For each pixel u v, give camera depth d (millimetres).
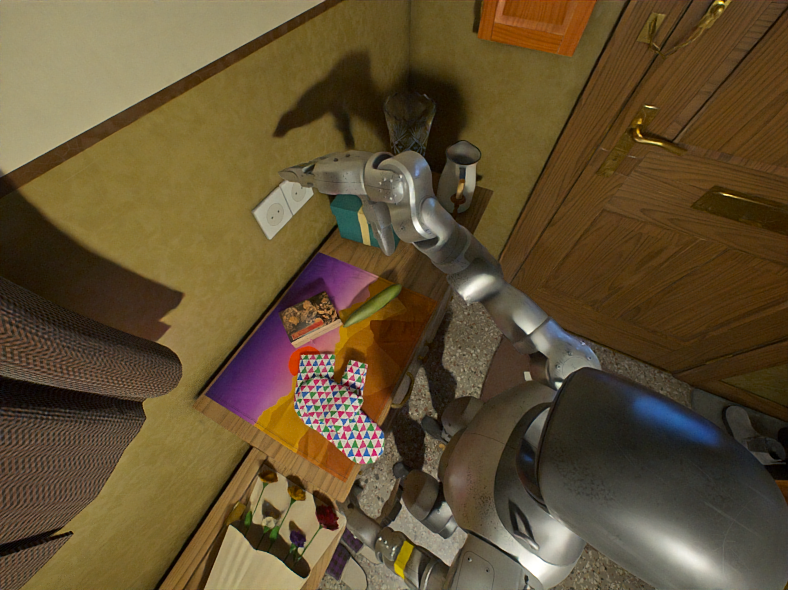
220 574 716
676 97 699
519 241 1244
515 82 819
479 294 413
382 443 568
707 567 141
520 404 366
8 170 281
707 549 140
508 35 695
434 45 837
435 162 1143
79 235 348
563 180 957
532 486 224
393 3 716
